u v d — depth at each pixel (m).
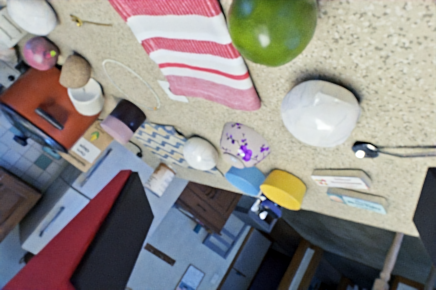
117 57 0.575
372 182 0.436
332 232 3.696
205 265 3.622
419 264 3.016
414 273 3.297
